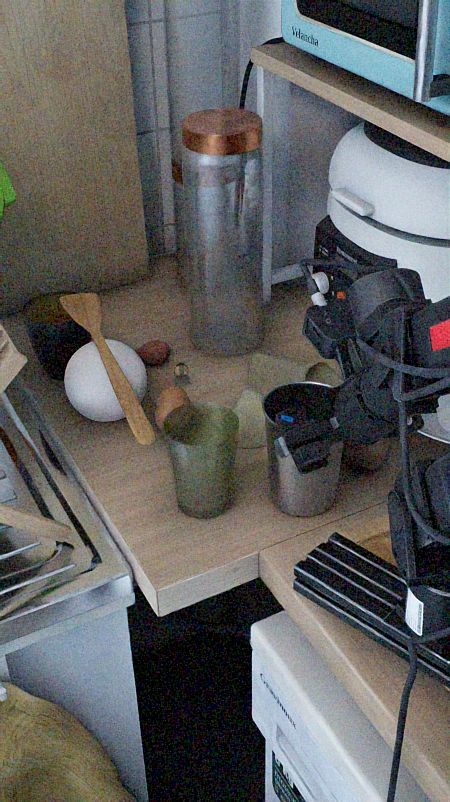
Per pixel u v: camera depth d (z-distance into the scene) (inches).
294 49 45.52
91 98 49.68
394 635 30.31
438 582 28.02
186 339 50.87
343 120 51.34
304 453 33.18
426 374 23.75
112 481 41.34
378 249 44.79
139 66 52.29
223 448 43.10
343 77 41.75
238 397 46.37
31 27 46.60
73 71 48.58
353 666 33.00
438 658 28.98
